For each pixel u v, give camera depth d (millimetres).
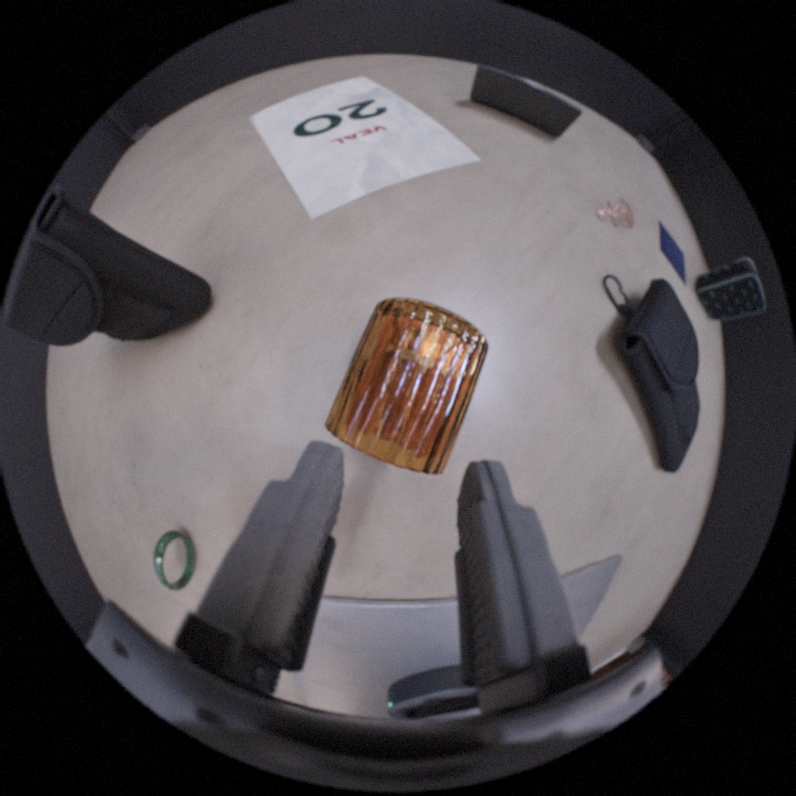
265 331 214
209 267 212
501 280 221
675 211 237
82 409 203
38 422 154
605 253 226
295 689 212
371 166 216
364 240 217
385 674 206
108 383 206
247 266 213
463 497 90
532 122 212
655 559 231
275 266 214
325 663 204
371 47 191
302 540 53
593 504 224
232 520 213
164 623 204
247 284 214
